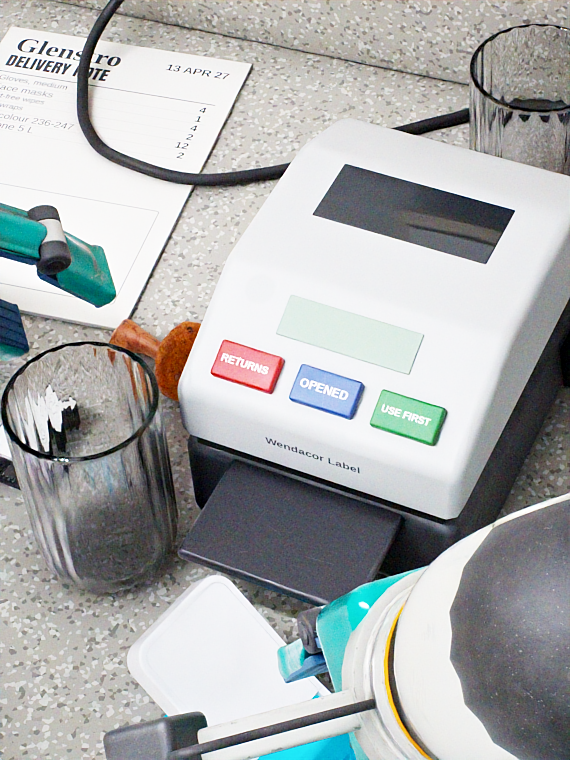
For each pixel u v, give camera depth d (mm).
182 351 889
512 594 443
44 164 1019
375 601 559
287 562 772
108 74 1066
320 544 778
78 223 988
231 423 790
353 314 779
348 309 781
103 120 1040
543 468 868
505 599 444
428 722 504
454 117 1022
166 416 901
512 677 441
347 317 779
